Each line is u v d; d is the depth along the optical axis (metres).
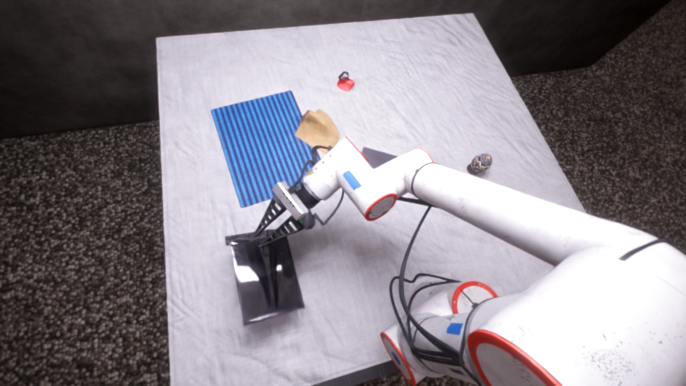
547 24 1.953
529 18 1.861
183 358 0.718
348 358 0.758
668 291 0.230
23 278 1.506
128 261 1.591
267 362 0.735
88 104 1.672
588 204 2.058
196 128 0.958
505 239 0.406
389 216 0.918
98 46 1.370
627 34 2.271
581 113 2.379
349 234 0.882
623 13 2.030
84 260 1.569
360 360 0.759
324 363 0.748
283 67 1.094
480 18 1.764
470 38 1.268
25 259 1.540
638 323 0.218
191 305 0.763
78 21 1.248
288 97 1.043
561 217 0.347
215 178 0.901
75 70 1.456
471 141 1.062
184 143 0.933
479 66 1.210
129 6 1.240
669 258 0.253
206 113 0.983
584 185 2.115
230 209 0.870
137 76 1.574
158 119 1.922
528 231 0.367
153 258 1.611
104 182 1.738
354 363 0.755
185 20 1.352
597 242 0.299
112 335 1.457
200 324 0.750
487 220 0.419
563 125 2.309
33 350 1.399
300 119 1.014
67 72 1.456
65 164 1.752
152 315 1.509
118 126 1.882
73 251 1.580
